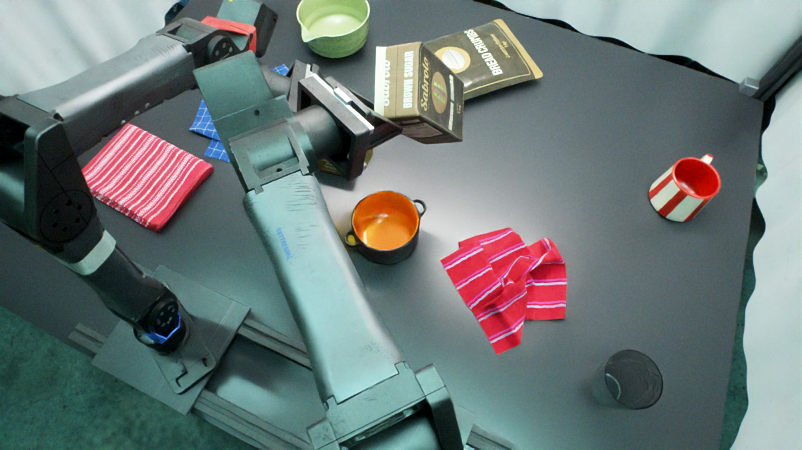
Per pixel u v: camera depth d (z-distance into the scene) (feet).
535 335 2.634
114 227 2.926
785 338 2.304
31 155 1.272
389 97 1.867
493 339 2.620
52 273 2.789
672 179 2.783
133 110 1.587
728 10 3.161
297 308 1.048
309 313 1.035
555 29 3.705
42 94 1.382
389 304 2.713
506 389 2.506
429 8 3.805
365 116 1.615
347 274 1.079
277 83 2.148
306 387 2.509
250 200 1.159
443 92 2.026
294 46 3.614
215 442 4.912
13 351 5.314
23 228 1.375
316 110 1.607
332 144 1.626
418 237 2.900
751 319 2.614
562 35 3.676
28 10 2.767
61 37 3.014
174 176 3.044
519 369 2.552
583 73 3.500
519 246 2.805
